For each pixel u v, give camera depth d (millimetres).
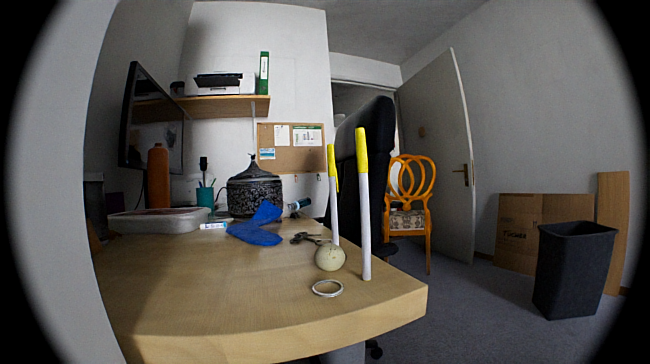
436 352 693
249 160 1336
